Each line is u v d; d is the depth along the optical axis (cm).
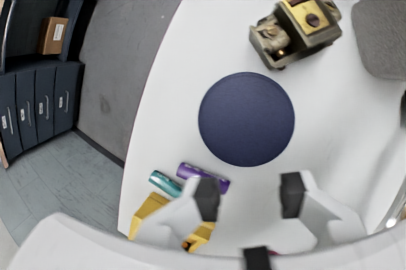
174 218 6.2
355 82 11.7
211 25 13.6
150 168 21.9
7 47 45.6
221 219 22.6
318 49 9.7
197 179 8.1
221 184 18.3
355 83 11.8
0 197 41.6
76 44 102.0
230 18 12.9
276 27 8.9
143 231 5.3
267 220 20.9
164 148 20.1
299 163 16.8
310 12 6.9
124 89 108.4
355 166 14.9
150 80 17.2
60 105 96.7
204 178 8.0
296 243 21.7
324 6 6.2
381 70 8.1
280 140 15.5
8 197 47.0
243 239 23.5
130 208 27.1
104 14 87.4
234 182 19.6
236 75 14.2
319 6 6.4
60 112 100.0
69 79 93.9
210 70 15.4
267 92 14.1
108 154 131.7
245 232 22.7
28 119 69.2
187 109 17.5
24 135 69.2
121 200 26.9
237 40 13.7
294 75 13.6
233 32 13.4
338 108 13.4
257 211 20.6
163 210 6.3
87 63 106.9
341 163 15.4
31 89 62.8
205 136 17.2
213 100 15.6
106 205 93.1
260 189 19.2
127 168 23.1
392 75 7.0
